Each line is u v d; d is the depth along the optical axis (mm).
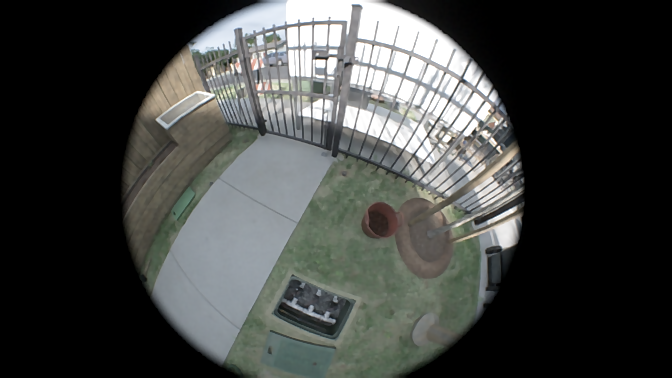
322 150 1405
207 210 948
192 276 620
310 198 1083
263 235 894
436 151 1686
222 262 741
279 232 917
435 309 540
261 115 1251
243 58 654
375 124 1433
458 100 516
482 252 773
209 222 892
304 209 1028
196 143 1004
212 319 478
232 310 561
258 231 906
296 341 497
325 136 1156
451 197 530
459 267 740
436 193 1062
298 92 886
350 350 475
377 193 1162
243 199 1039
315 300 740
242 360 341
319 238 897
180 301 464
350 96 1554
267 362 367
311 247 889
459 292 600
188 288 554
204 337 362
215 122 1121
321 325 734
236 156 1332
